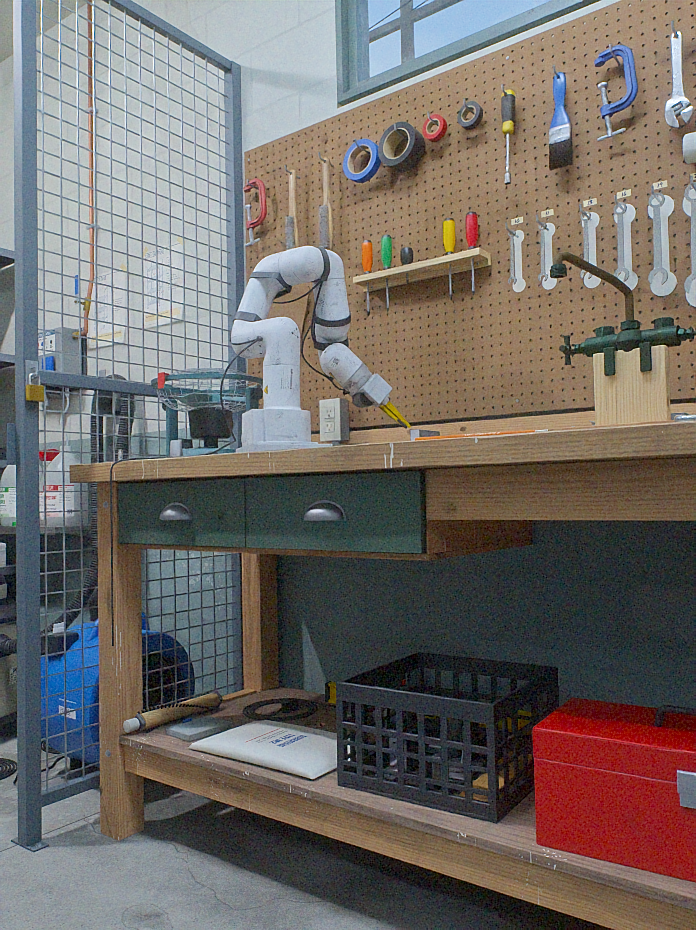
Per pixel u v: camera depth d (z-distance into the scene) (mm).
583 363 1736
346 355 1814
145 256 2731
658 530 1655
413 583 2030
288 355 1633
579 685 1755
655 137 1648
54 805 2033
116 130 2847
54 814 1975
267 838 1810
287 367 1631
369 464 1325
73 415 2987
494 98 1883
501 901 1510
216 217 2371
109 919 1474
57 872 1665
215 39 2528
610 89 1708
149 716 1849
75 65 3014
